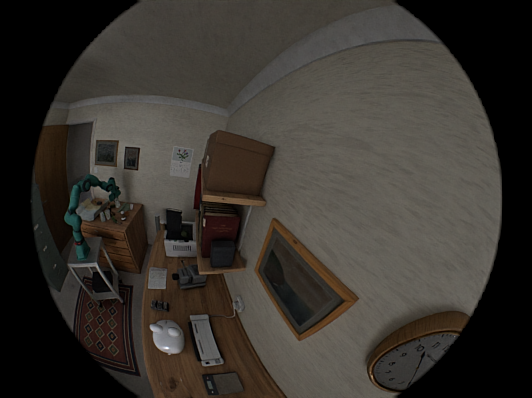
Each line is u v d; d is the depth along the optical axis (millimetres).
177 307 590
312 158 335
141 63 289
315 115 327
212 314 659
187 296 712
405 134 131
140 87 633
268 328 396
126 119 892
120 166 1085
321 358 169
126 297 693
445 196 73
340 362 123
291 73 438
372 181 197
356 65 182
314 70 318
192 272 805
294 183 389
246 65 514
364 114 200
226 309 738
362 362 82
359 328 143
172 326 369
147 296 529
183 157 1549
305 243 327
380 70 132
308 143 350
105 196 1038
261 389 194
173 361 215
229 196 424
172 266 899
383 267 154
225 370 290
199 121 1456
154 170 1404
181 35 196
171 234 1056
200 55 396
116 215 960
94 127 566
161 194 1572
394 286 124
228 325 617
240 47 352
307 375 160
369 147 200
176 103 1182
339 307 189
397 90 118
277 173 470
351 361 104
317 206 309
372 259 177
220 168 410
